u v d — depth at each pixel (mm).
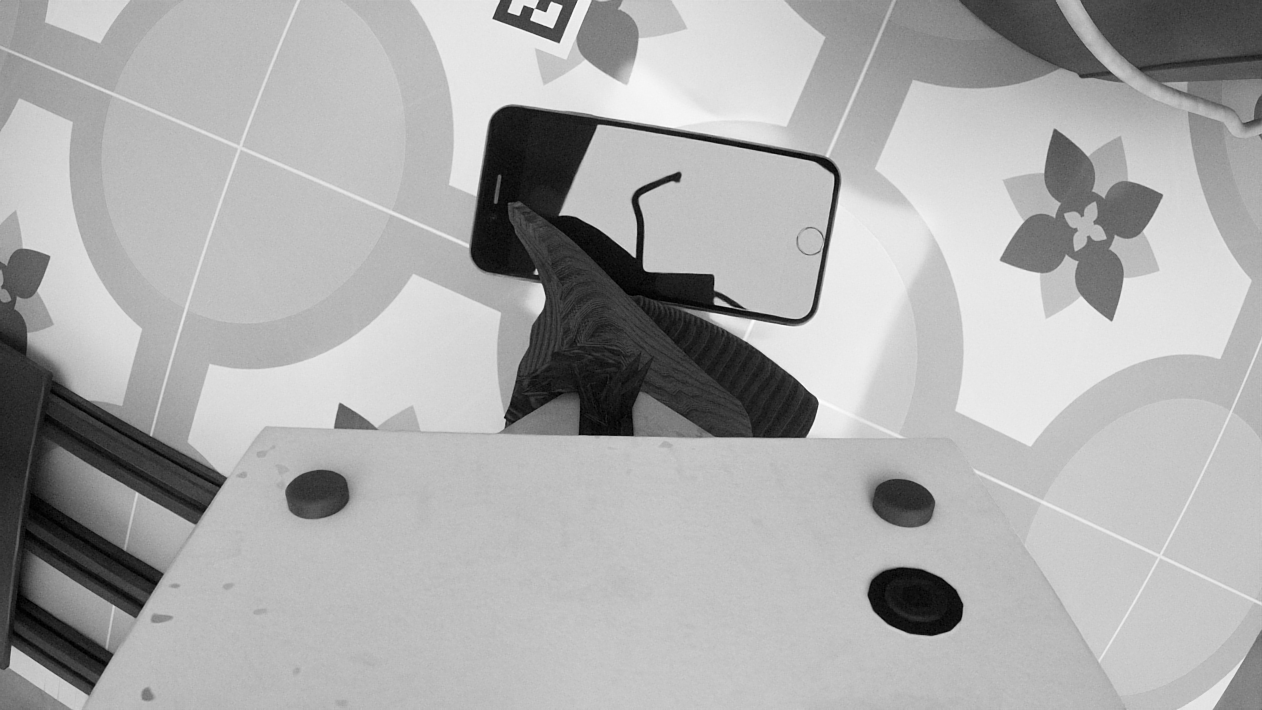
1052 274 308
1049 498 322
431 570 64
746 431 212
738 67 304
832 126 305
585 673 55
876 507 73
